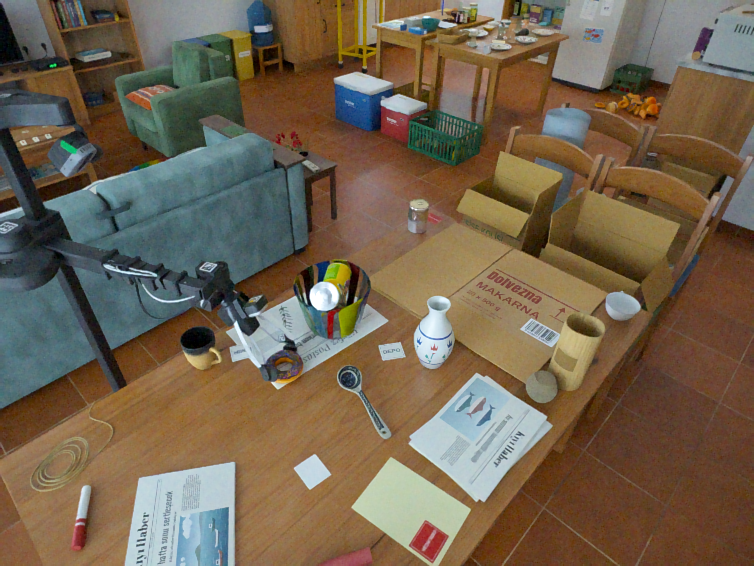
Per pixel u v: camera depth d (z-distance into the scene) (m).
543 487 1.893
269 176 2.556
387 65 6.072
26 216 1.256
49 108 1.093
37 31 4.278
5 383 2.030
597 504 1.843
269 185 2.577
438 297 1.278
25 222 1.245
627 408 2.182
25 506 1.055
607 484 1.905
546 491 1.881
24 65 4.194
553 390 1.247
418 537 1.017
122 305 2.266
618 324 1.516
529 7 6.134
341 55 5.831
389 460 1.152
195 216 2.335
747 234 3.204
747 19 2.919
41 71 4.084
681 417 2.148
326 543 1.007
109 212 2.053
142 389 1.300
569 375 1.280
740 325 2.600
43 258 1.201
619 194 2.498
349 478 1.117
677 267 1.972
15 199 3.491
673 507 1.837
